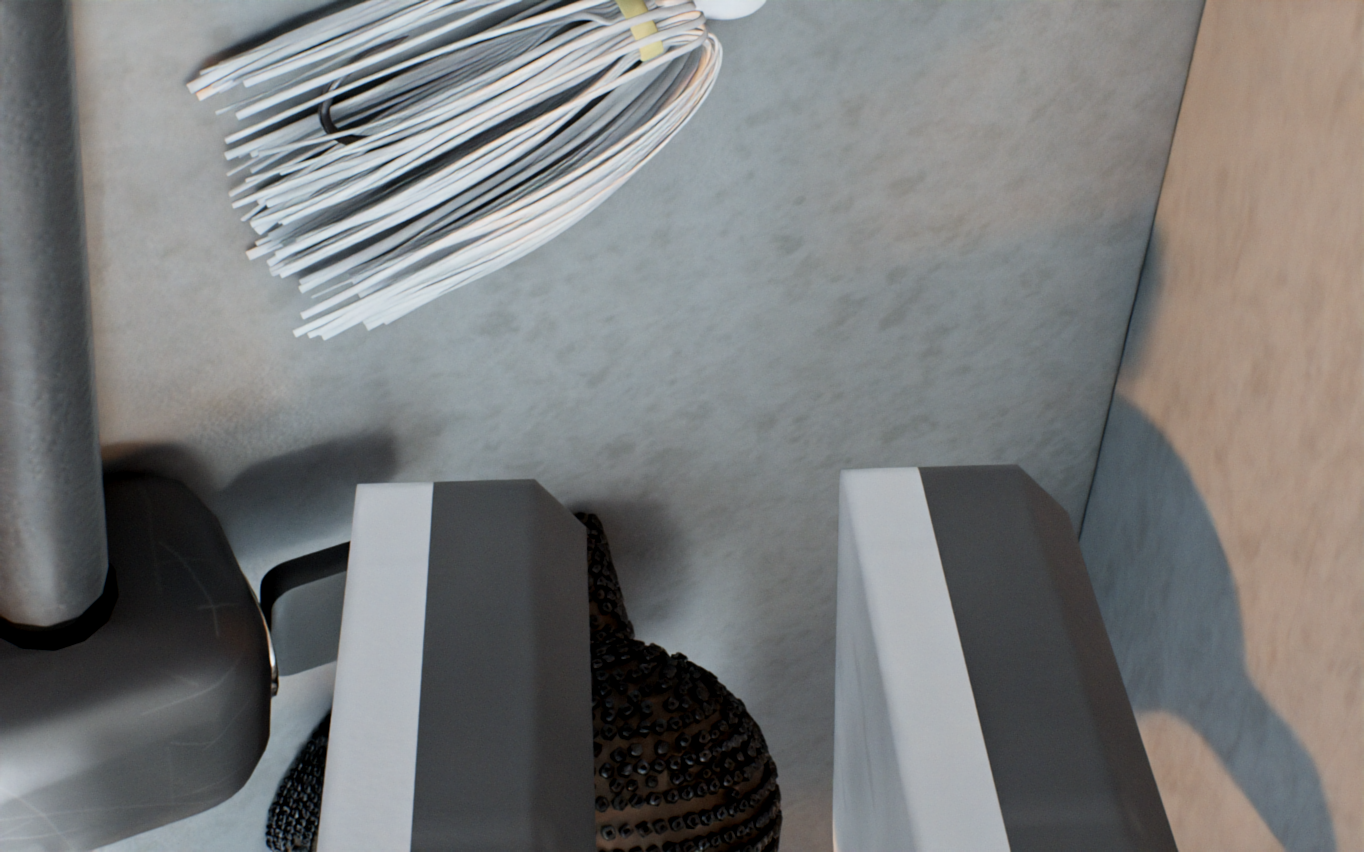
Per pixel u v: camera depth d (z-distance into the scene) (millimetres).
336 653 425
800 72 405
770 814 451
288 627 415
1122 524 524
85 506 370
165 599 390
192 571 393
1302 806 496
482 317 417
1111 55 433
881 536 125
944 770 109
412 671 116
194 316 390
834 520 503
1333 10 400
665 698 444
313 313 378
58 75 316
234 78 357
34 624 383
